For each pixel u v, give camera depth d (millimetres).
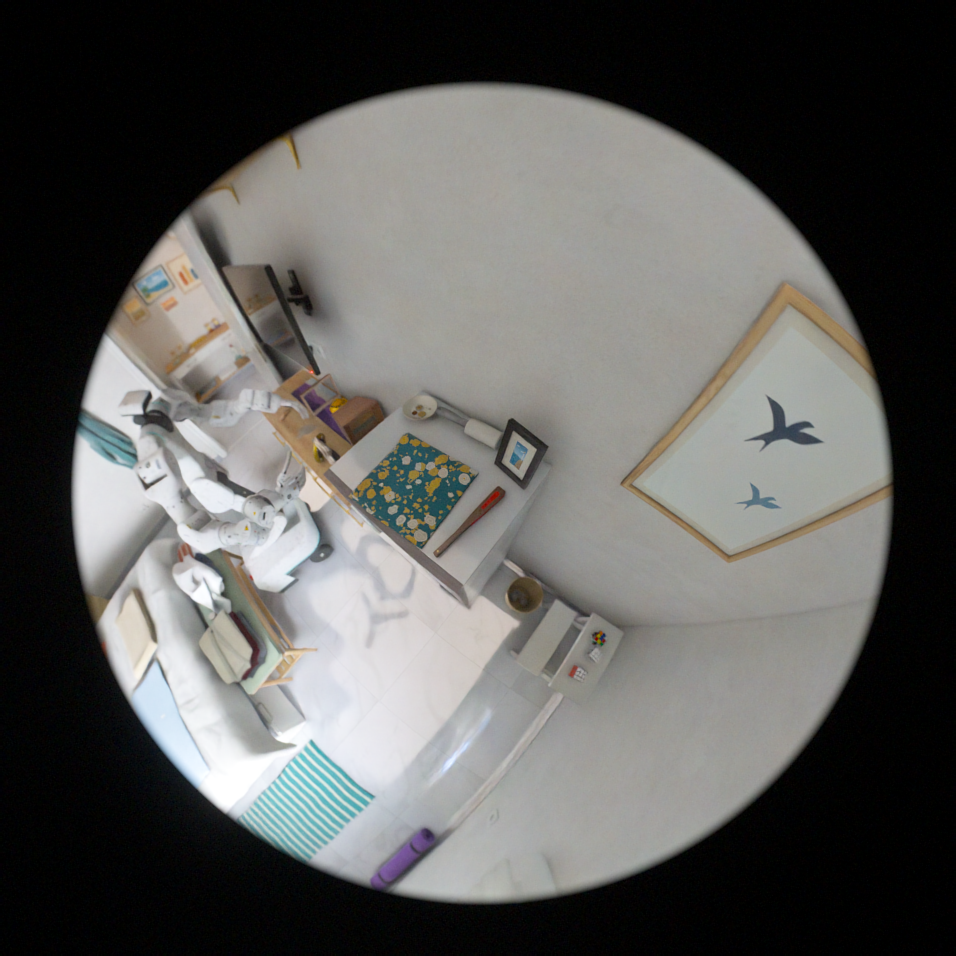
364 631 1500
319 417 1275
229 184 402
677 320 266
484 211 290
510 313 429
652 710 665
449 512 612
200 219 713
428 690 1354
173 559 1134
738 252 154
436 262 417
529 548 1303
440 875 559
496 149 198
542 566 1387
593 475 623
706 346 262
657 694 704
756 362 219
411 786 1035
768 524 343
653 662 857
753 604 499
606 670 1132
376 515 598
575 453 610
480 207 286
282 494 752
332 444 1189
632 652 1045
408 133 207
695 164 112
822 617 312
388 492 626
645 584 826
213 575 1053
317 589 1602
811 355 159
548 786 745
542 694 1359
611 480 593
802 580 341
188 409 764
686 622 814
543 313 392
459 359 612
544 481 751
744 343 212
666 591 765
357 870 655
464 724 1260
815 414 191
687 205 152
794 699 268
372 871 668
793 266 121
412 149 231
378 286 555
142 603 807
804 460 235
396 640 1490
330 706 1240
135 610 759
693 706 526
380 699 1301
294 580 1538
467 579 541
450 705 1315
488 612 1604
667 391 353
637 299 281
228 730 645
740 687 426
